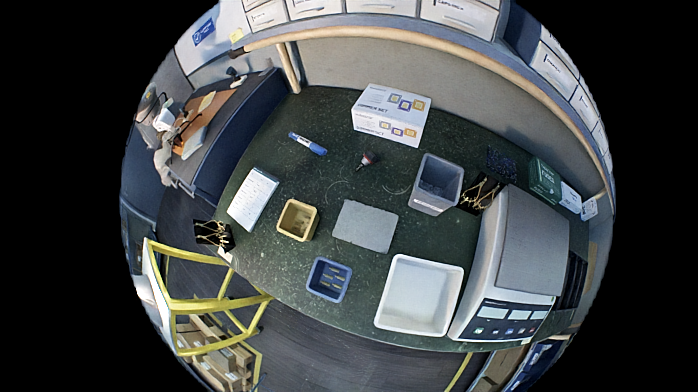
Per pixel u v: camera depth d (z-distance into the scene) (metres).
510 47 0.144
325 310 0.314
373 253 0.353
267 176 0.411
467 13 0.101
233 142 0.440
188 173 0.337
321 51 0.406
